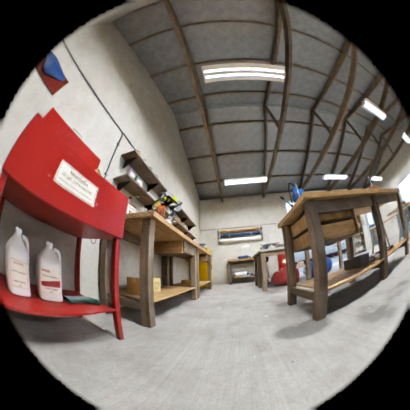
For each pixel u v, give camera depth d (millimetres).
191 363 407
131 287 1088
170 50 1430
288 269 1288
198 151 4564
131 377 219
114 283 643
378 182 3715
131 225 1304
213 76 1474
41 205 315
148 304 878
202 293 2768
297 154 4305
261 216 5427
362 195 792
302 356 294
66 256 731
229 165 4928
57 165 344
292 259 1307
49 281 328
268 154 4475
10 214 239
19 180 159
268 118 3529
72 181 437
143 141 2059
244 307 1435
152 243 1099
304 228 1106
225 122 3754
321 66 1207
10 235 224
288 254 1336
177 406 113
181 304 1732
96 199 592
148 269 980
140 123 1927
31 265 372
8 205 219
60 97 463
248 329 790
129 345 482
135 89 1623
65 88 462
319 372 134
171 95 2800
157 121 2539
